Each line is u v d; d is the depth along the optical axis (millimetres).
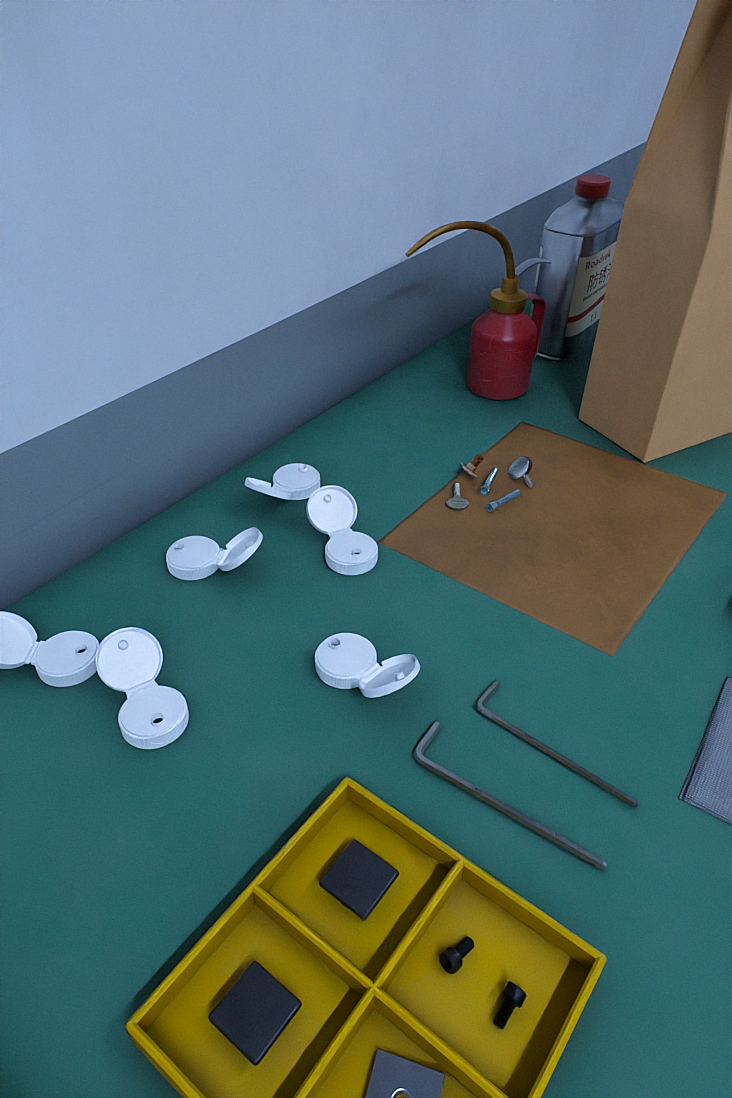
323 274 702
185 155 536
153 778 449
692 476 690
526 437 739
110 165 495
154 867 408
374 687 480
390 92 678
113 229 514
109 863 410
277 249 642
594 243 786
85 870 407
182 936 381
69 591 571
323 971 366
